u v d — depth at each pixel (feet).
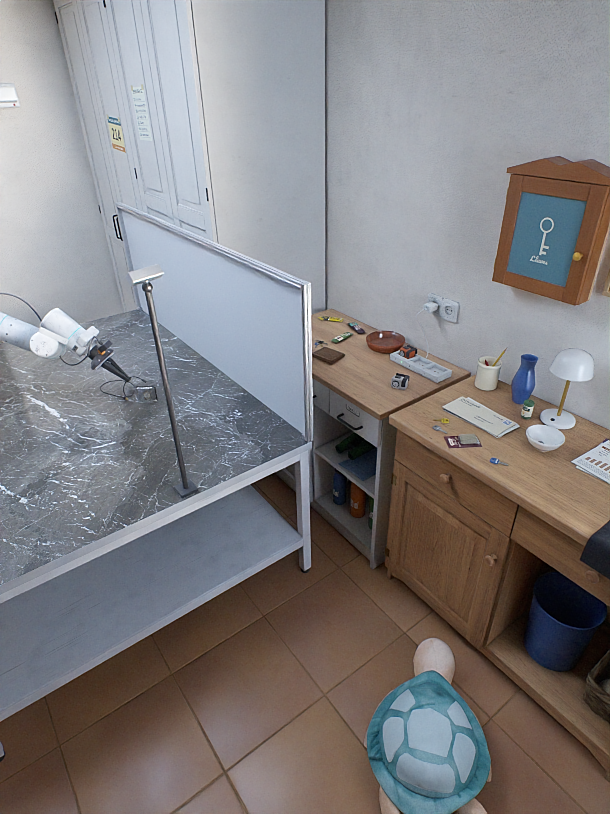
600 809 4.974
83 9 8.046
